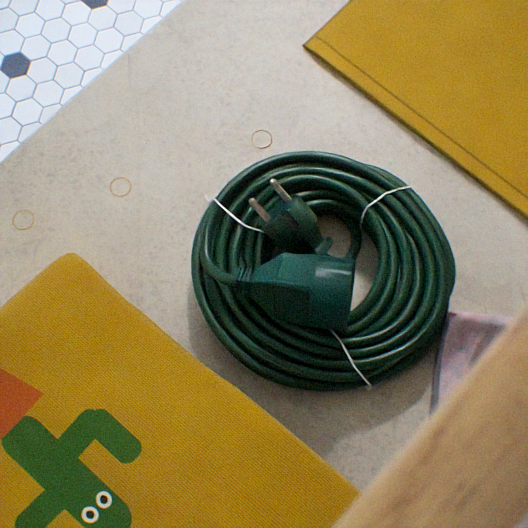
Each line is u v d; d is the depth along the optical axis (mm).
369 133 876
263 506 727
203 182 859
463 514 191
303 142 873
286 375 766
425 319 773
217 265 790
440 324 787
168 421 747
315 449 774
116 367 763
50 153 870
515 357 203
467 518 191
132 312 775
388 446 775
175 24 919
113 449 741
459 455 195
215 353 803
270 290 742
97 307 777
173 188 857
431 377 795
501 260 832
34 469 740
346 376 759
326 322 739
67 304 779
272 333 770
